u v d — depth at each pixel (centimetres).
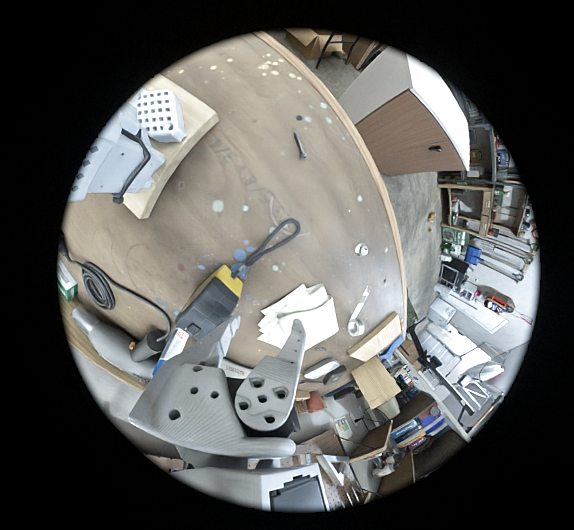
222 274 12.1
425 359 129.1
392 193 111.1
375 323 29.9
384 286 23.8
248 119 7.8
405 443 37.0
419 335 438.9
